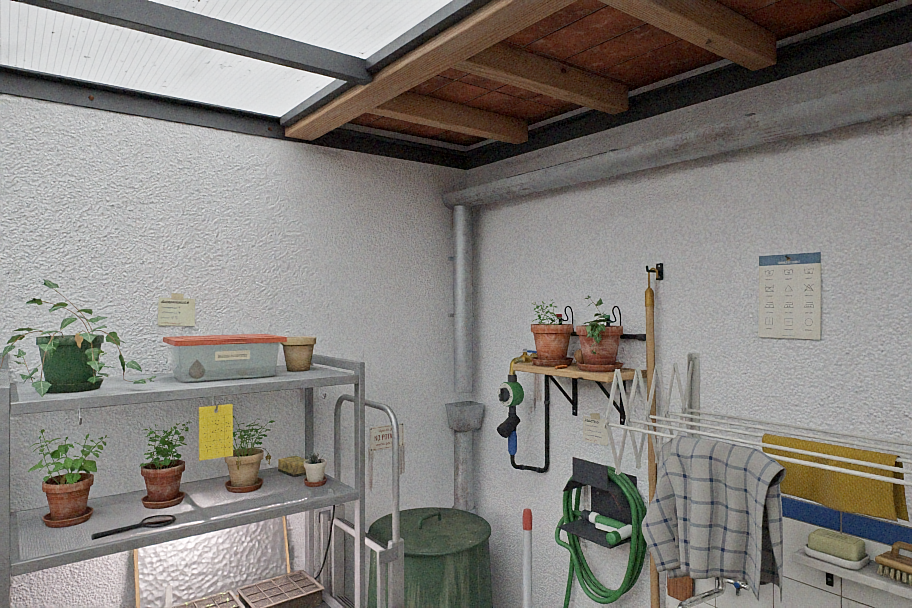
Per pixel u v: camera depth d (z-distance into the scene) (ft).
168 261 6.075
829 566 4.361
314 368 6.349
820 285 4.744
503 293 7.771
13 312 5.314
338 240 7.200
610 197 6.402
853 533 4.543
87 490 5.005
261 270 6.641
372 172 7.479
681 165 5.736
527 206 7.420
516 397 6.947
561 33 4.859
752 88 5.192
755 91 5.172
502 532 7.791
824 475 4.057
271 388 5.264
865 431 4.515
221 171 6.389
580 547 6.542
